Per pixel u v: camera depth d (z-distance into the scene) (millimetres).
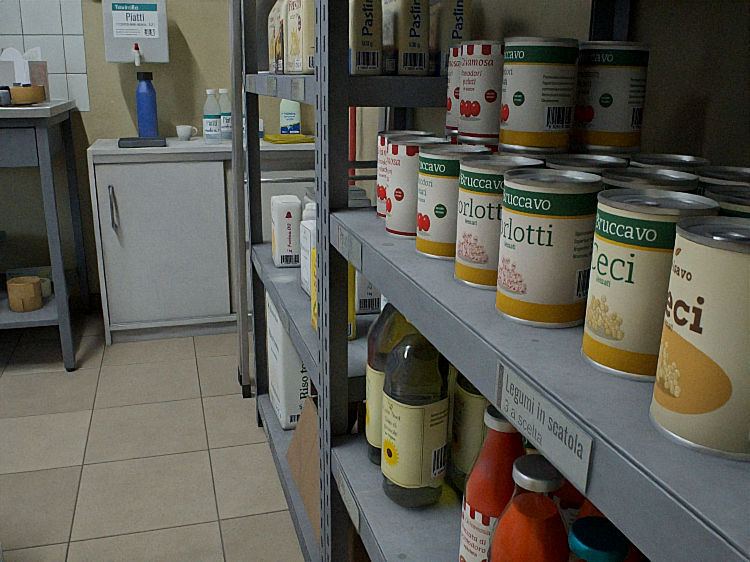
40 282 2399
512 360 459
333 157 950
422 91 971
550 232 497
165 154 2472
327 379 1016
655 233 401
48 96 2461
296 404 1795
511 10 1340
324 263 978
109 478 1749
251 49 1755
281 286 1517
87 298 2909
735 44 817
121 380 2313
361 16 958
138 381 2308
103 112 2788
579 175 542
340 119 938
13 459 1820
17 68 2447
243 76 1765
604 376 434
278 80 1262
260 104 2963
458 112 873
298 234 1642
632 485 338
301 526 1421
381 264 722
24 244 2842
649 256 406
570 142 804
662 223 398
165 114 2862
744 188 490
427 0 981
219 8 2804
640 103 715
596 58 703
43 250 2871
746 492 310
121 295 2576
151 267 2579
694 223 370
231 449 1901
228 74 2889
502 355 472
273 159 2625
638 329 420
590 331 449
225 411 2116
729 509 298
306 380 1785
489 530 673
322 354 1040
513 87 689
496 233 591
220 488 1719
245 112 1773
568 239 498
